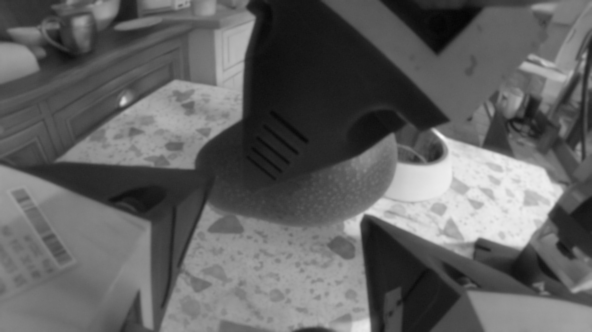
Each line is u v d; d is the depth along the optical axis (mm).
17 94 431
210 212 435
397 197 472
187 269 355
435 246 88
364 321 316
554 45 2738
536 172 574
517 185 531
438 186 477
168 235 59
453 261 75
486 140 1810
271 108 62
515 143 1306
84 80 574
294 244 401
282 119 65
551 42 2805
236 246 391
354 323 314
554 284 269
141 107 678
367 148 58
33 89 454
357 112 51
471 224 443
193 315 306
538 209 475
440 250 84
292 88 55
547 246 293
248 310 320
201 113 664
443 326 51
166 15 951
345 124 55
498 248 389
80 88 570
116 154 526
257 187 96
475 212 466
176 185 73
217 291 335
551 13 3565
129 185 60
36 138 493
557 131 1159
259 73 56
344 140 58
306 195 110
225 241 396
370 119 56
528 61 1603
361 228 112
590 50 244
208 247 385
